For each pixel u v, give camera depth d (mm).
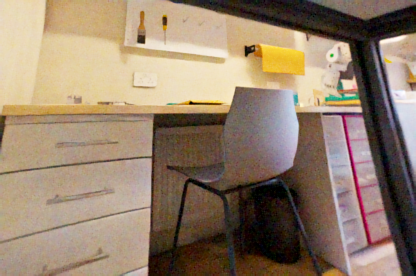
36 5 975
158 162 1252
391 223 301
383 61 342
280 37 2094
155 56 1480
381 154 316
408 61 1403
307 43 2264
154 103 1407
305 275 1070
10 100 753
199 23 1665
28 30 882
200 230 1349
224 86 1679
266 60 1758
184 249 1253
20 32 771
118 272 668
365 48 343
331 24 296
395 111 324
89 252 647
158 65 1476
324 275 1075
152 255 1208
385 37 339
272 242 1169
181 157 1318
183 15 1622
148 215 735
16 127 633
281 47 2070
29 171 625
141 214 726
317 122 1266
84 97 1235
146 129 793
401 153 304
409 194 290
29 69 987
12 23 673
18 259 584
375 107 330
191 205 1283
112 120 748
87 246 648
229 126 789
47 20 1236
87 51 1295
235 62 1779
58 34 1245
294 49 2149
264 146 835
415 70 3110
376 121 328
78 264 598
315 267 858
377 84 325
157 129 1290
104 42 1350
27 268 588
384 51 1152
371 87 337
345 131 1480
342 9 312
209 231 1372
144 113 788
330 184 1177
